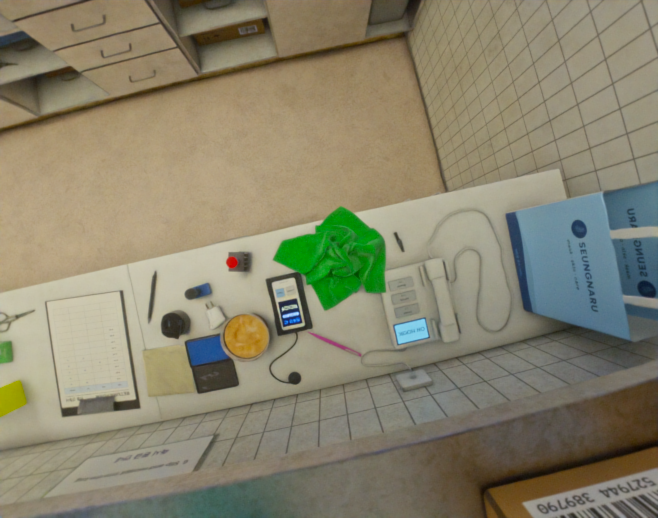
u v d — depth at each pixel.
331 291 0.801
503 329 0.797
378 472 0.185
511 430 0.186
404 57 1.749
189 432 0.709
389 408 0.634
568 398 0.191
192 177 1.722
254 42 1.609
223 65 1.605
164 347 0.798
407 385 0.691
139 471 0.578
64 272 1.703
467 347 0.801
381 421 0.593
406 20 1.615
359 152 1.729
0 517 0.188
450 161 1.585
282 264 0.804
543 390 0.564
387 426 0.572
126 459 0.630
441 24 1.341
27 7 0.990
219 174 1.723
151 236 1.711
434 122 1.661
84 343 0.796
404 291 0.770
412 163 1.727
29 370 0.797
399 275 0.772
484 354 0.782
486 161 1.263
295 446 0.571
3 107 1.440
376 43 1.751
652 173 0.635
